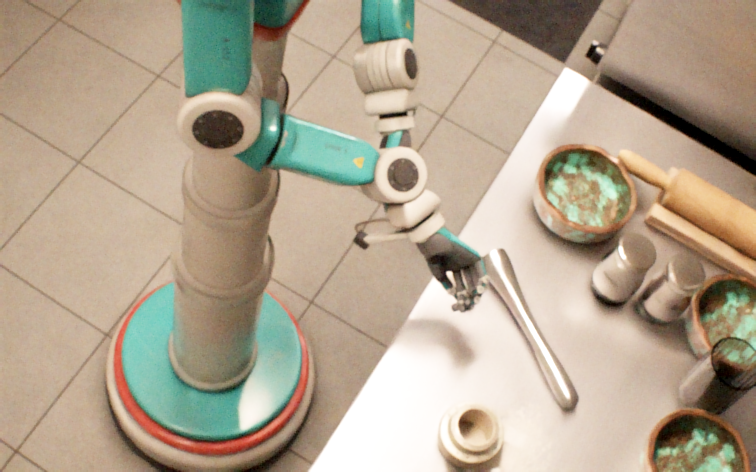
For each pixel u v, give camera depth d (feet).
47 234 7.265
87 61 8.080
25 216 7.306
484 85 8.616
